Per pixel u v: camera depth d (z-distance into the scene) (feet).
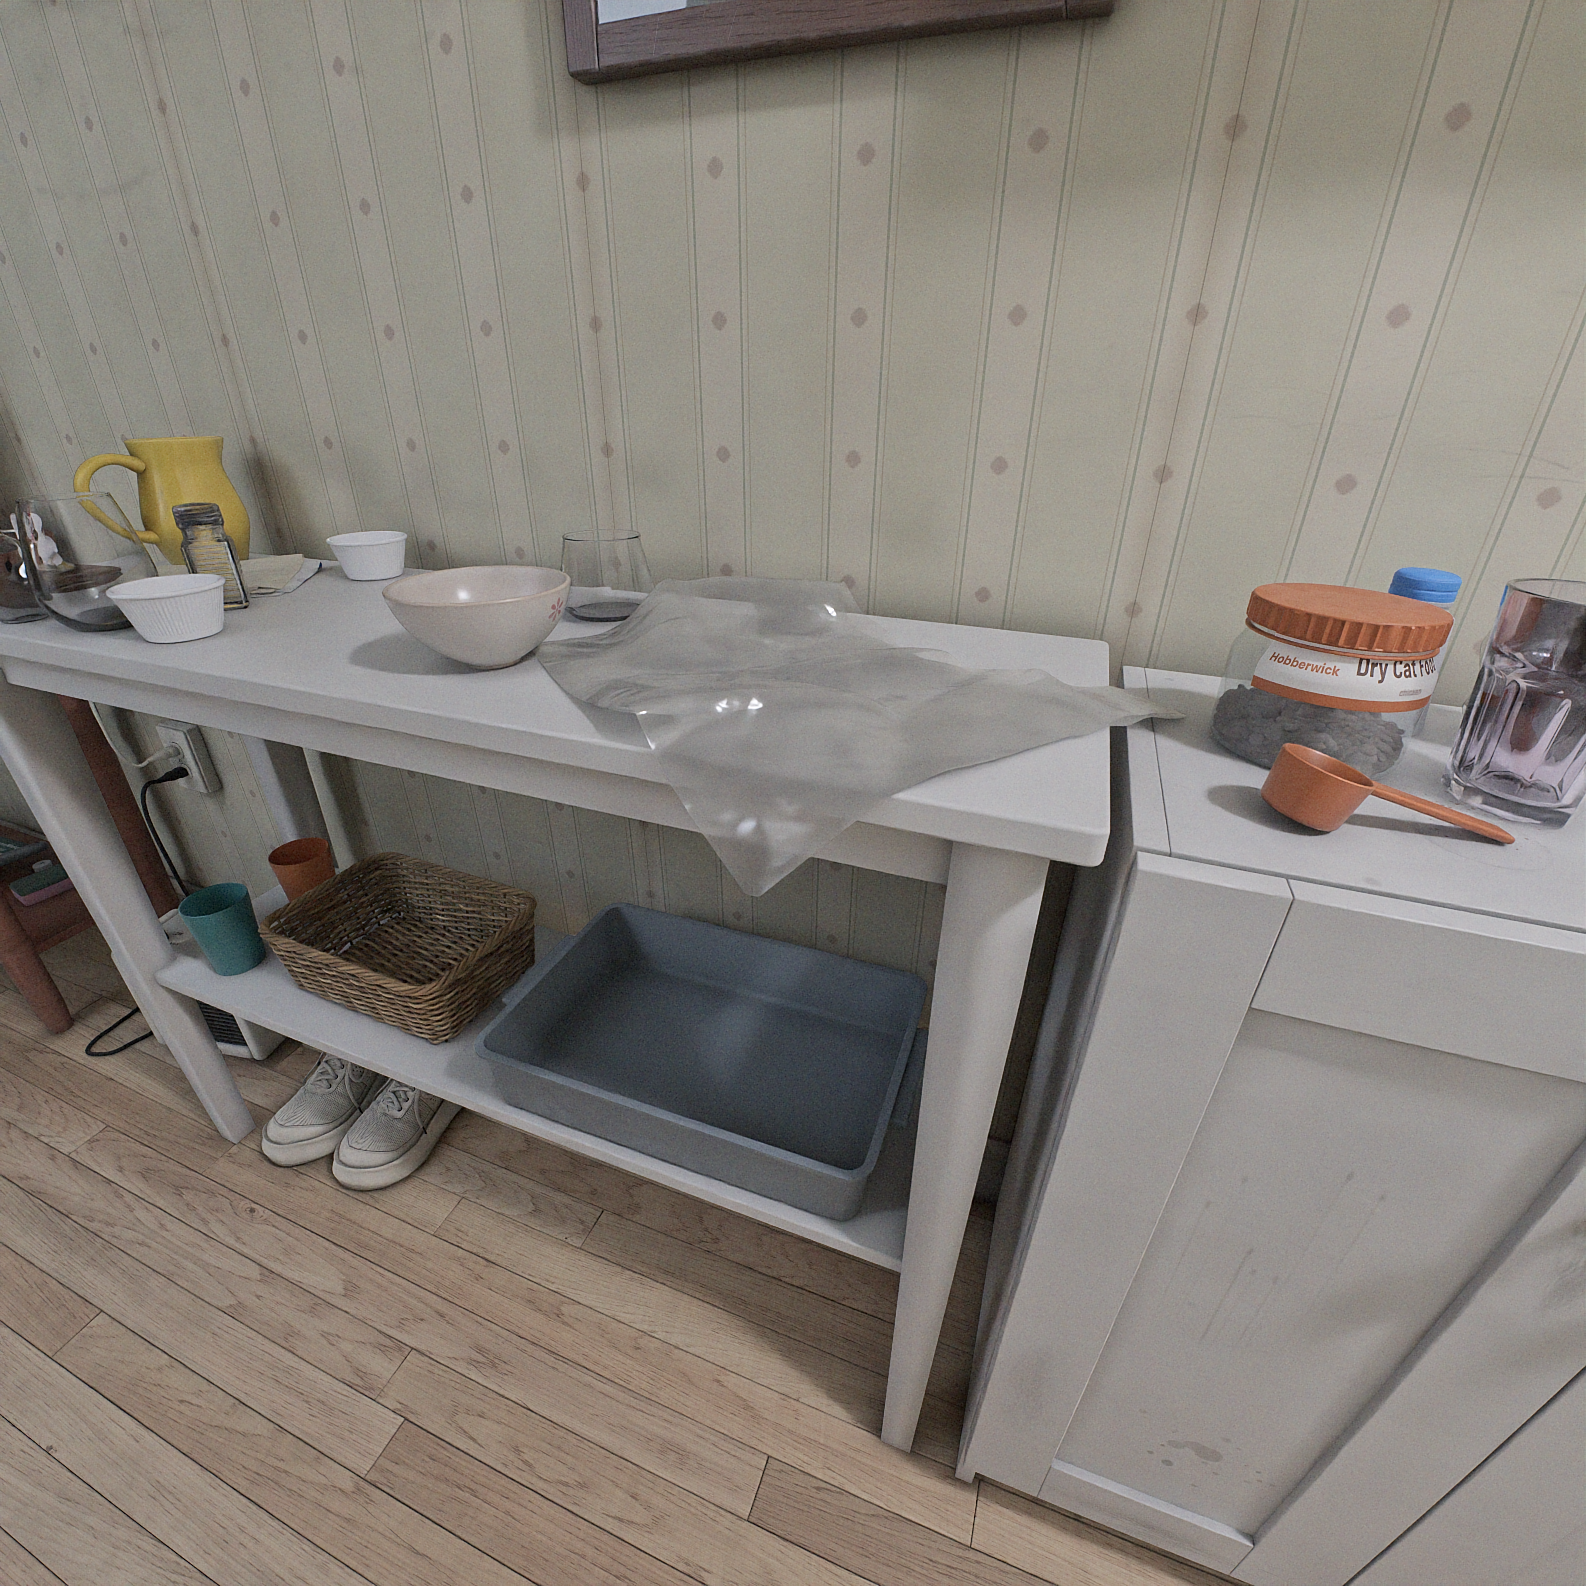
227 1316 2.839
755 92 1.850
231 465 3.038
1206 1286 1.585
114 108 2.493
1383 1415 1.539
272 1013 2.842
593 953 2.945
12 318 3.116
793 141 1.870
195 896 2.984
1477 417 1.643
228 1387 2.626
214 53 2.284
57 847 2.717
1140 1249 1.568
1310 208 1.589
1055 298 1.828
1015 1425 2.053
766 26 1.716
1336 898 1.119
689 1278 3.027
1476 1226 1.287
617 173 2.046
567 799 1.708
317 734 1.928
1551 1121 1.154
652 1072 2.619
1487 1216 1.270
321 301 2.550
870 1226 2.144
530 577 1.935
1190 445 1.866
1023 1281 1.753
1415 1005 1.126
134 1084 3.809
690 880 3.157
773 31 1.716
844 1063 2.669
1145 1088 1.376
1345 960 1.135
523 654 1.801
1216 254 1.682
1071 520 2.040
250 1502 2.338
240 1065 3.944
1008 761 1.371
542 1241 3.149
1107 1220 1.564
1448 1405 1.462
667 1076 2.605
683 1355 2.772
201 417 2.980
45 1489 2.332
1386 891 1.130
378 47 2.109
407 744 1.819
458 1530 2.301
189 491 2.675
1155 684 1.967
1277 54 1.499
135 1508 2.305
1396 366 1.656
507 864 3.536
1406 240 1.556
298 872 3.197
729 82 1.859
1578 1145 1.156
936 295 1.915
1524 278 1.515
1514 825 1.316
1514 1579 1.669
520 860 3.490
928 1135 1.717
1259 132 1.563
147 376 2.986
